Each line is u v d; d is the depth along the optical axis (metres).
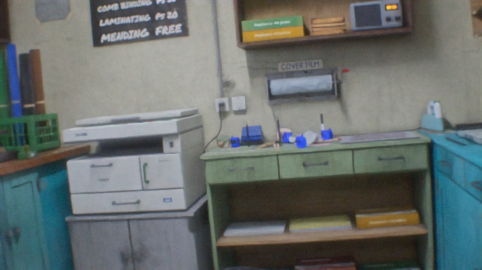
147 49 3.037
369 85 2.877
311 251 2.981
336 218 2.784
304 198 2.964
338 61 2.891
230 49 2.970
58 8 3.095
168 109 3.046
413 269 2.657
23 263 2.348
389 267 2.732
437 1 2.789
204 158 2.565
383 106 2.874
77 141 2.545
